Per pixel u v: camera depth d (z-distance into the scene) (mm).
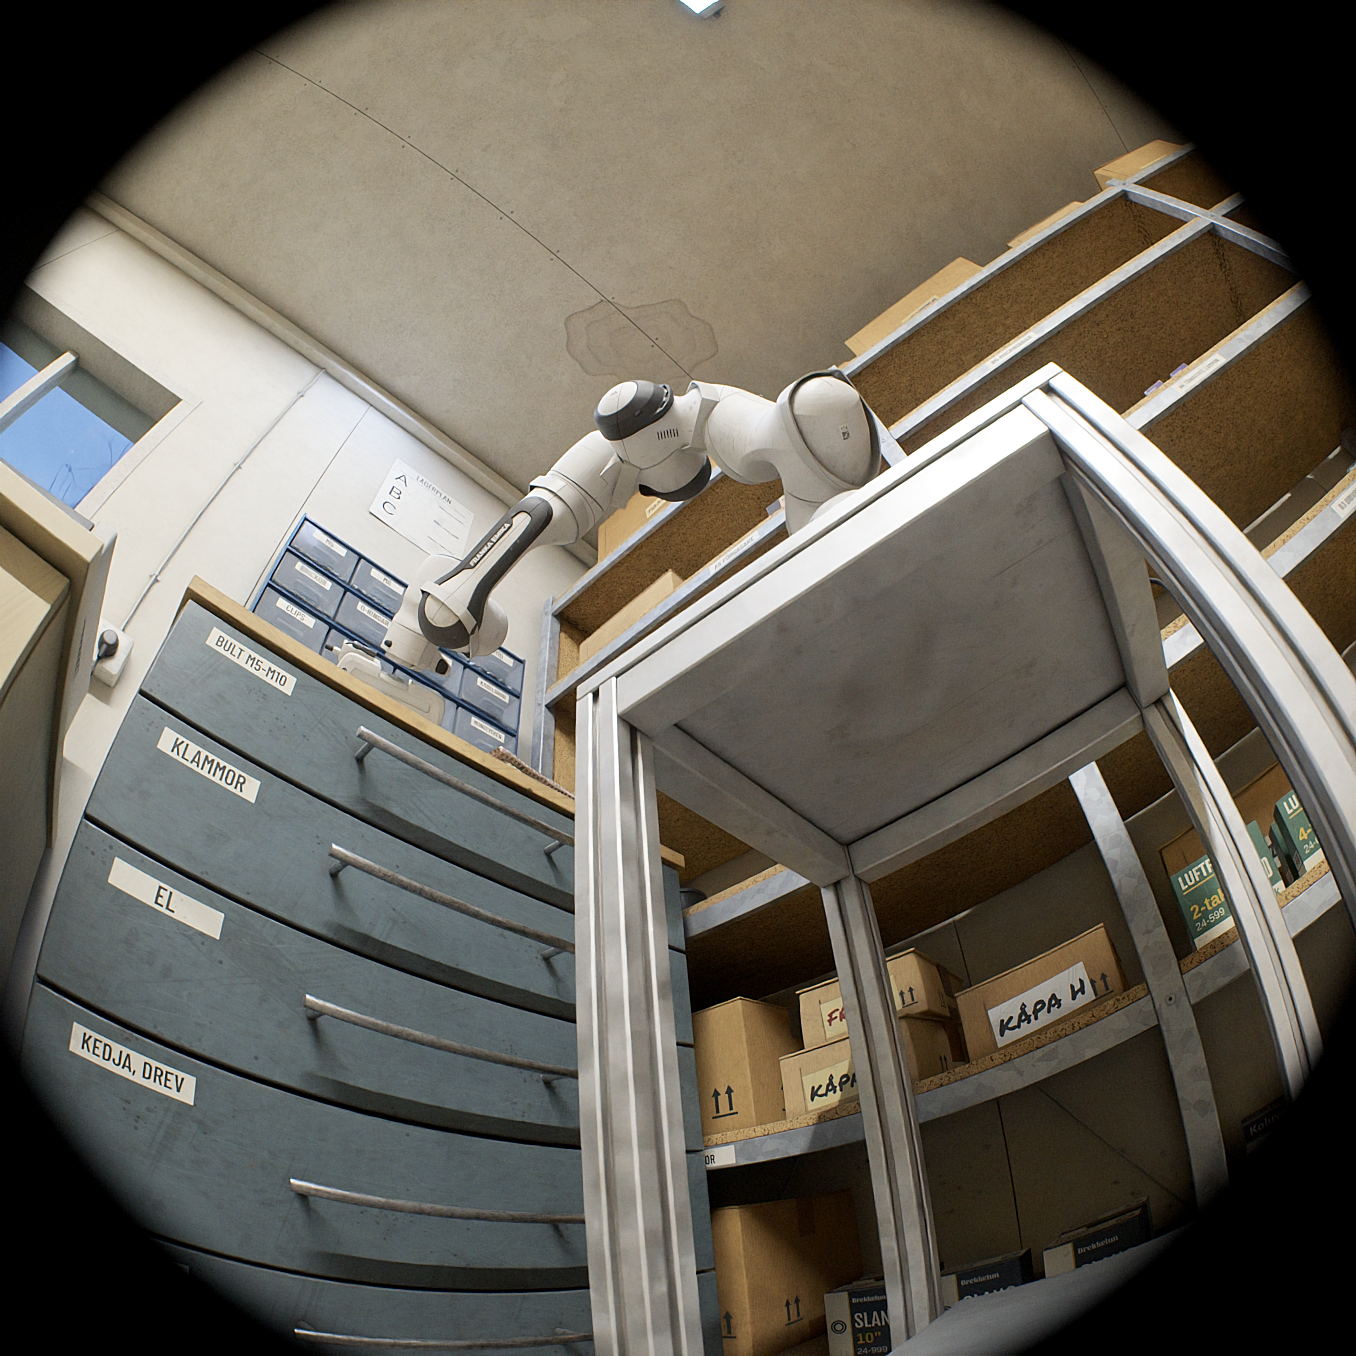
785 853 632
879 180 1483
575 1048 671
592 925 386
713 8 1044
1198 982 455
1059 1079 834
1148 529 260
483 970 645
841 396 682
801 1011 851
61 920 329
